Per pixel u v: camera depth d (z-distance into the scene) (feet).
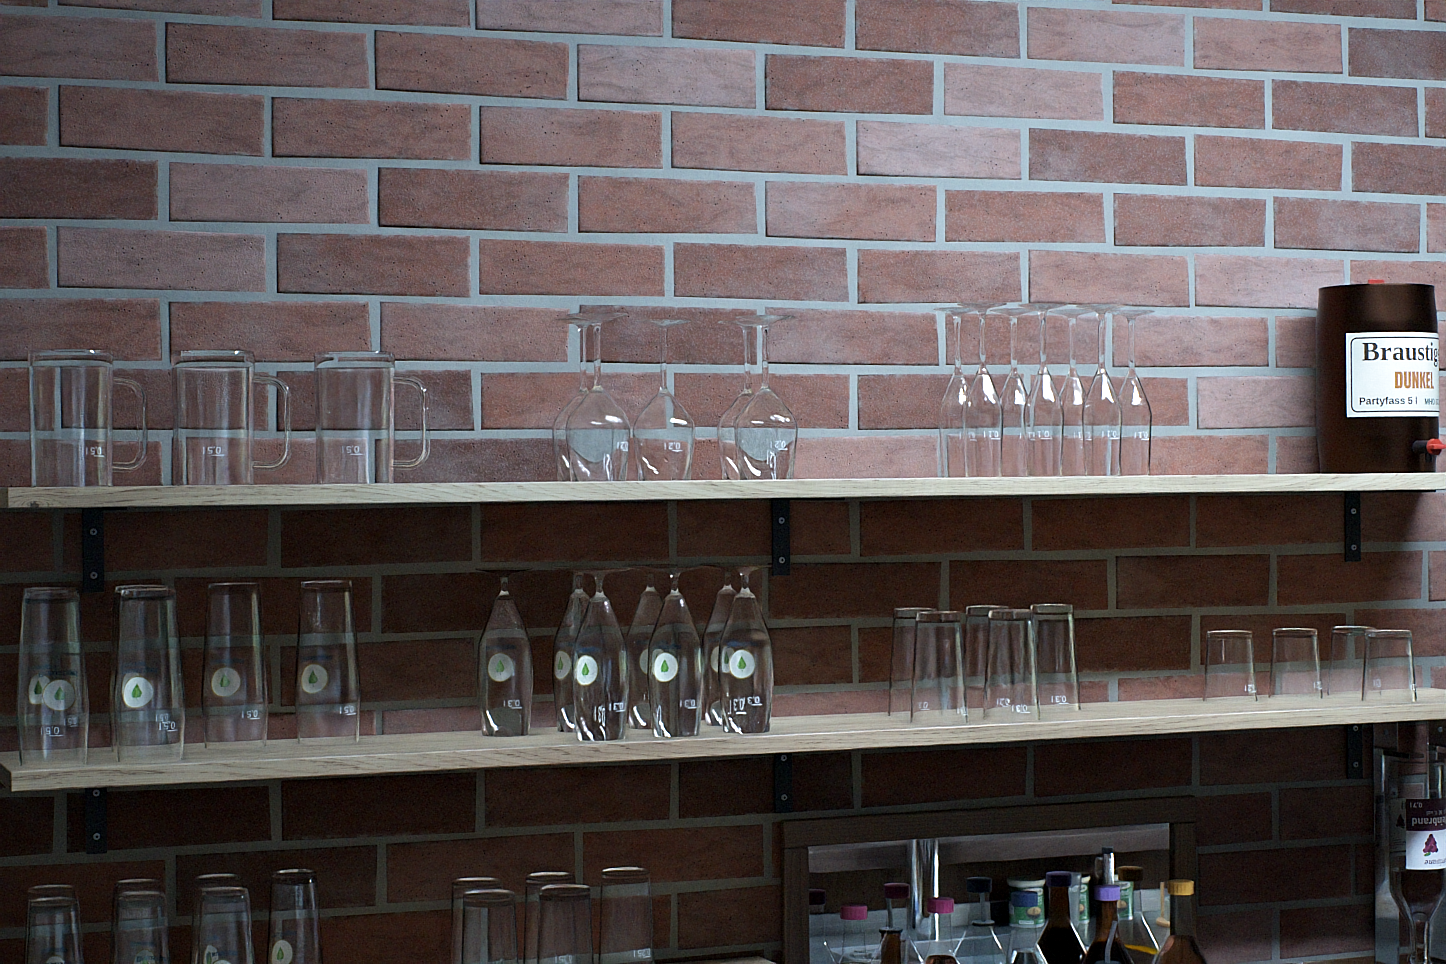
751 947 11.128
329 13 10.475
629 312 10.926
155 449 10.224
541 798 10.786
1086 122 11.709
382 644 10.550
